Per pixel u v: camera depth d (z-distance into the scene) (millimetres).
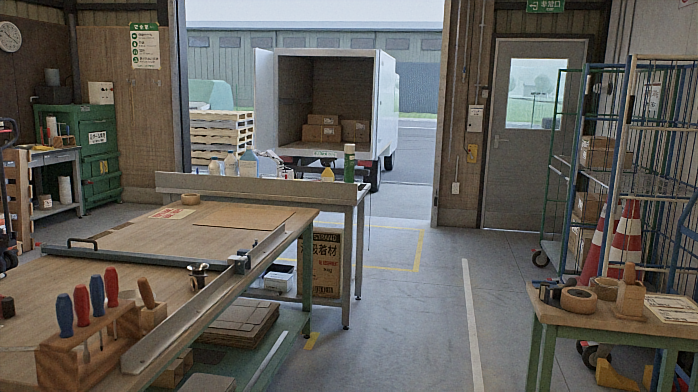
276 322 2880
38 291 1701
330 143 7790
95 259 2022
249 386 2256
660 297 1789
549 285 1738
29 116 5548
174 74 5850
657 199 2595
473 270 4324
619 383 2626
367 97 8581
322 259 3189
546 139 5335
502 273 4271
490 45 5241
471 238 5264
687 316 1640
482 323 3339
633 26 4335
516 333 3213
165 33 5873
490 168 5502
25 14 5589
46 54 5726
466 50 5261
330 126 7829
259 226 2543
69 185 5475
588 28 5174
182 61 5959
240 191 3106
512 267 4424
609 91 4801
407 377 2688
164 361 1331
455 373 2739
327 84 8664
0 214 4284
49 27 5744
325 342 3034
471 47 5260
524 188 5477
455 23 5262
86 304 1203
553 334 1668
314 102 8768
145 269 1928
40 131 5619
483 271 4306
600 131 5052
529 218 5530
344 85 8613
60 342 1134
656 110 3574
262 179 3063
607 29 5021
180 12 5844
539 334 1886
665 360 1825
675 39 3515
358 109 8650
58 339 1147
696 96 3018
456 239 5214
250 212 2818
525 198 5496
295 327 2826
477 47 5269
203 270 1756
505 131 5396
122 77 6084
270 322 2825
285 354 2563
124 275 1863
